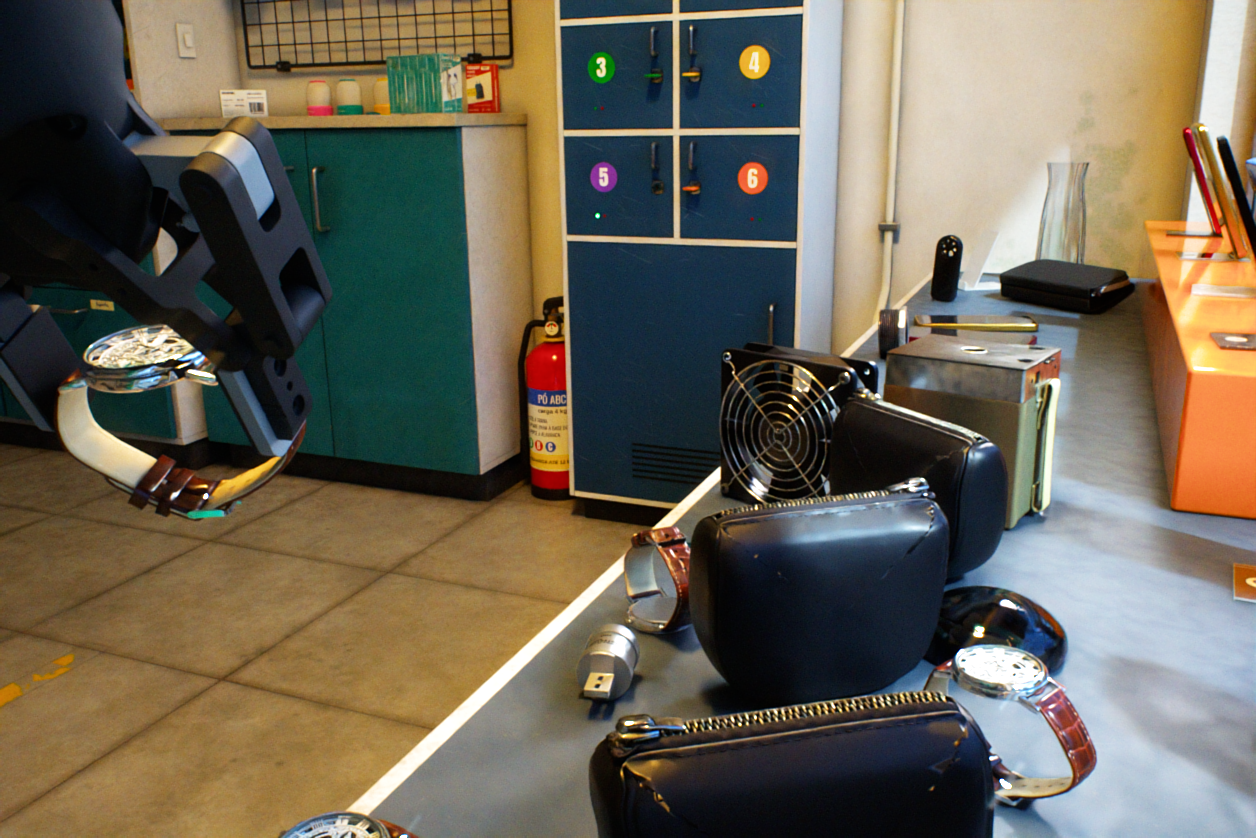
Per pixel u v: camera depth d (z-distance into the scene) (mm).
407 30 2536
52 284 2703
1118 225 2052
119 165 261
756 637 527
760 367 2108
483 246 2353
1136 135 2002
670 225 2106
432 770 504
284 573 2122
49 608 1985
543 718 546
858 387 779
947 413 784
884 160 2190
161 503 353
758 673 533
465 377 2363
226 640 1852
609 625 580
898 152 2175
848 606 536
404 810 475
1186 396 787
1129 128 2004
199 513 355
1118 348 1363
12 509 2500
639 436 2251
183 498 359
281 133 2388
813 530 531
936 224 2182
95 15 254
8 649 1833
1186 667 585
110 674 1744
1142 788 482
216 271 304
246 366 308
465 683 1698
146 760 1507
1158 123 1983
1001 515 660
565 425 2454
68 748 1540
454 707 1630
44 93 244
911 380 796
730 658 529
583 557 2176
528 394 2473
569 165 2156
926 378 789
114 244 279
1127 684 569
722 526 525
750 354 811
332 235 2404
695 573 538
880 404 720
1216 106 1813
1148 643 612
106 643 1848
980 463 642
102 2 258
